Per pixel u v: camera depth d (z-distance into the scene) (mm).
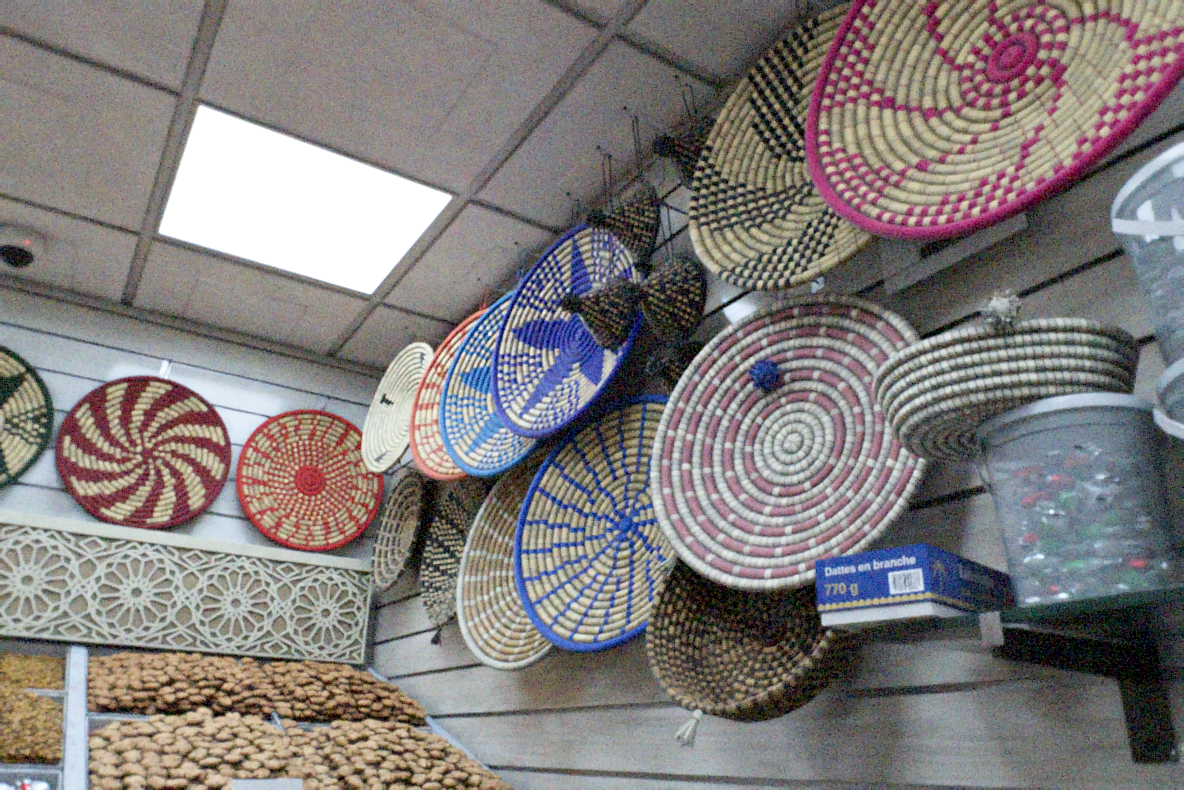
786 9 1459
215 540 2345
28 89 1671
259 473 2515
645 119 1723
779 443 1164
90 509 2225
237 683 1878
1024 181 833
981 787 913
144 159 1866
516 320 1863
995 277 1030
